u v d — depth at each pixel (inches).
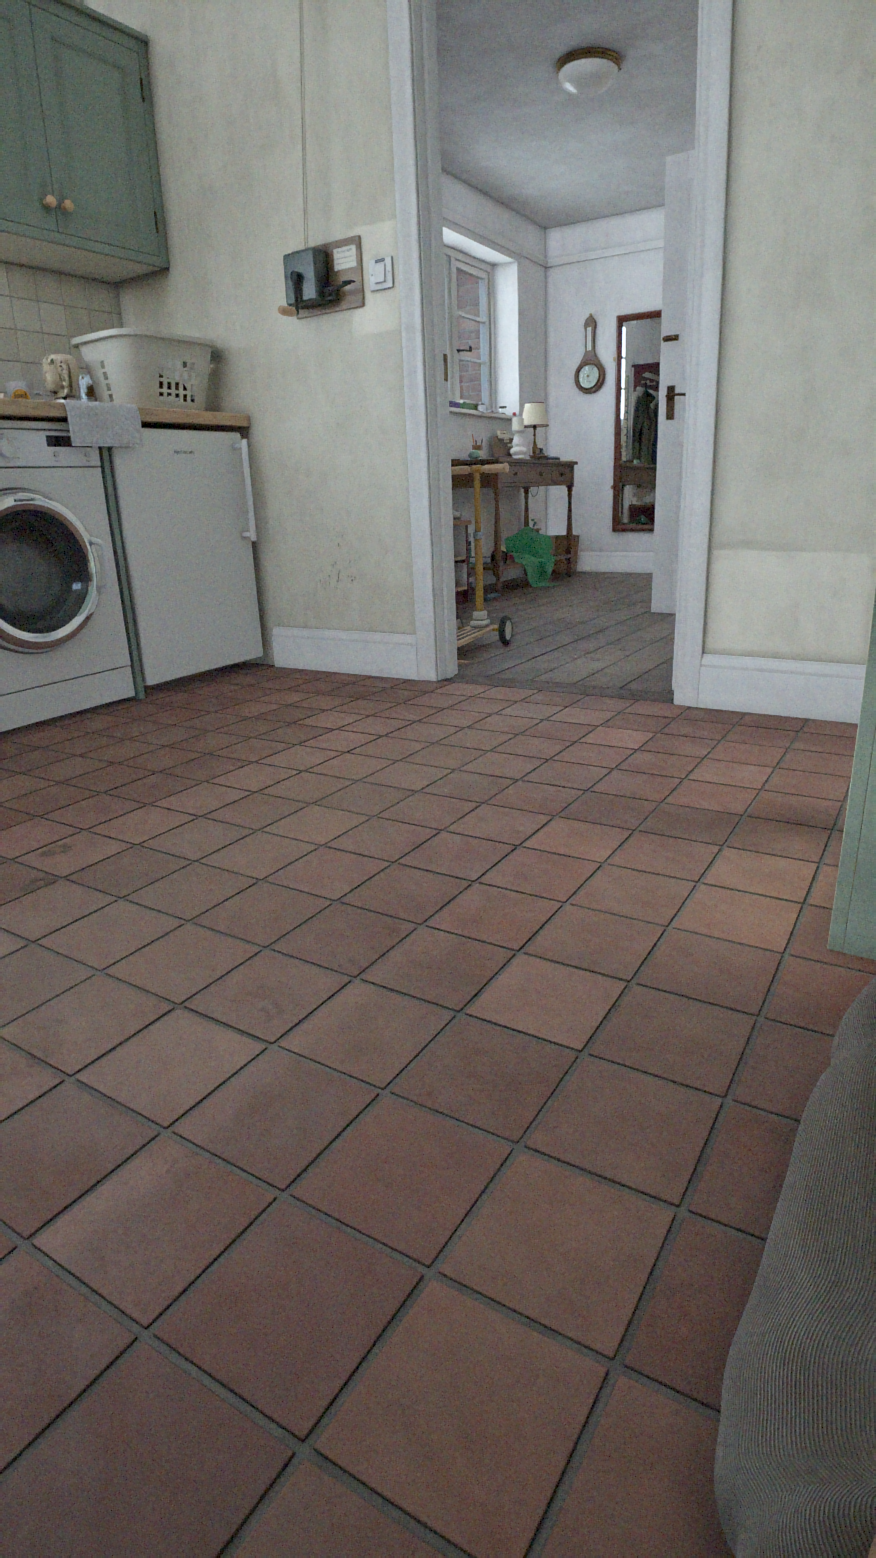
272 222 100.82
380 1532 18.71
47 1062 36.18
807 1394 16.96
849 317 72.67
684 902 48.39
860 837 40.01
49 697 94.37
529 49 129.72
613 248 216.21
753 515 82.33
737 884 50.04
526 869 53.26
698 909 47.33
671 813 61.44
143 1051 36.73
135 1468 20.17
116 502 98.13
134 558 100.38
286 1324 24.00
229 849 58.18
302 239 99.37
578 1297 24.53
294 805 66.14
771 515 81.43
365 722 89.75
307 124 94.26
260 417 111.07
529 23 121.98
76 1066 35.83
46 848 59.51
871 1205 23.52
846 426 75.54
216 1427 21.15
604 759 74.33
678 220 135.91
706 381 80.15
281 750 80.99
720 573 85.79
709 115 72.84
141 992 41.47
